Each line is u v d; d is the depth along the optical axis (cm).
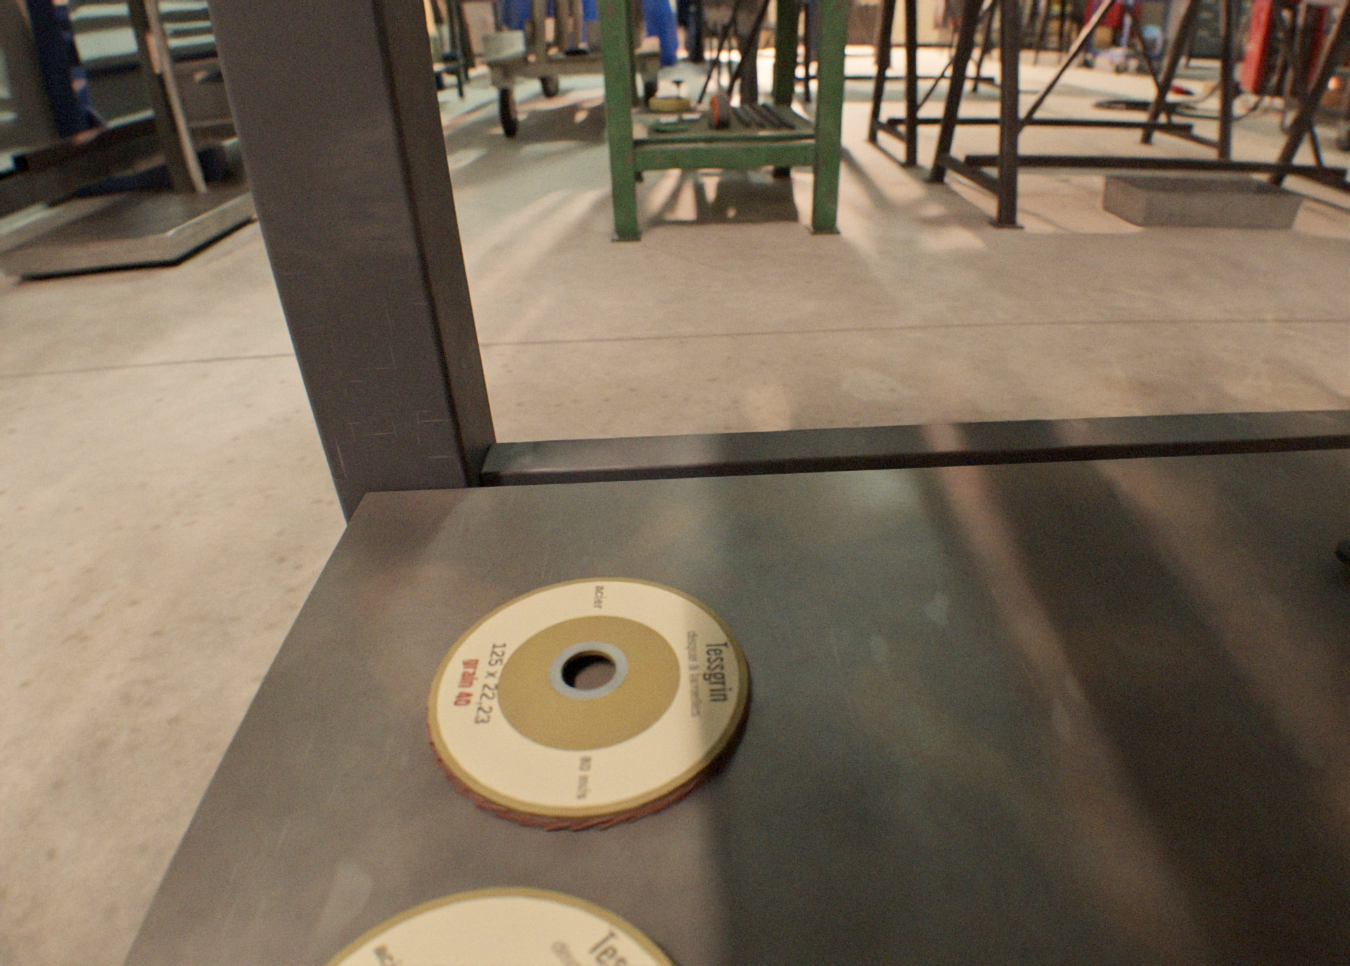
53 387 111.3
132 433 96.6
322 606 35.7
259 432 95.4
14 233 219.7
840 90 153.0
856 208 187.3
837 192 163.6
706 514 41.3
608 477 47.0
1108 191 181.7
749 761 27.9
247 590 68.8
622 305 131.4
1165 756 27.1
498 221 186.4
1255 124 349.7
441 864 24.6
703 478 44.5
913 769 27.3
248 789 27.0
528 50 353.2
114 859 45.4
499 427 94.5
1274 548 37.1
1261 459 44.5
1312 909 21.5
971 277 139.5
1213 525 39.0
